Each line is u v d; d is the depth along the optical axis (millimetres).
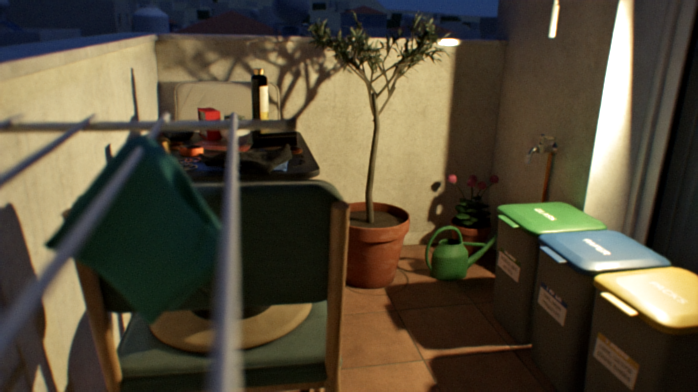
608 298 1344
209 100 2201
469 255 2581
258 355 1045
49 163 949
